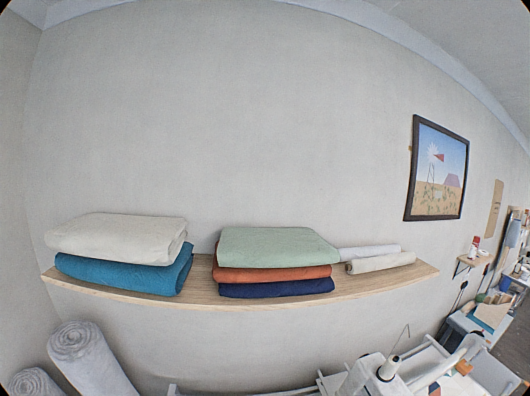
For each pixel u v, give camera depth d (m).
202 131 0.550
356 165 0.650
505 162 0.905
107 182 0.523
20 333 0.292
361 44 0.565
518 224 0.843
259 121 0.572
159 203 0.568
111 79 0.458
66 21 0.338
